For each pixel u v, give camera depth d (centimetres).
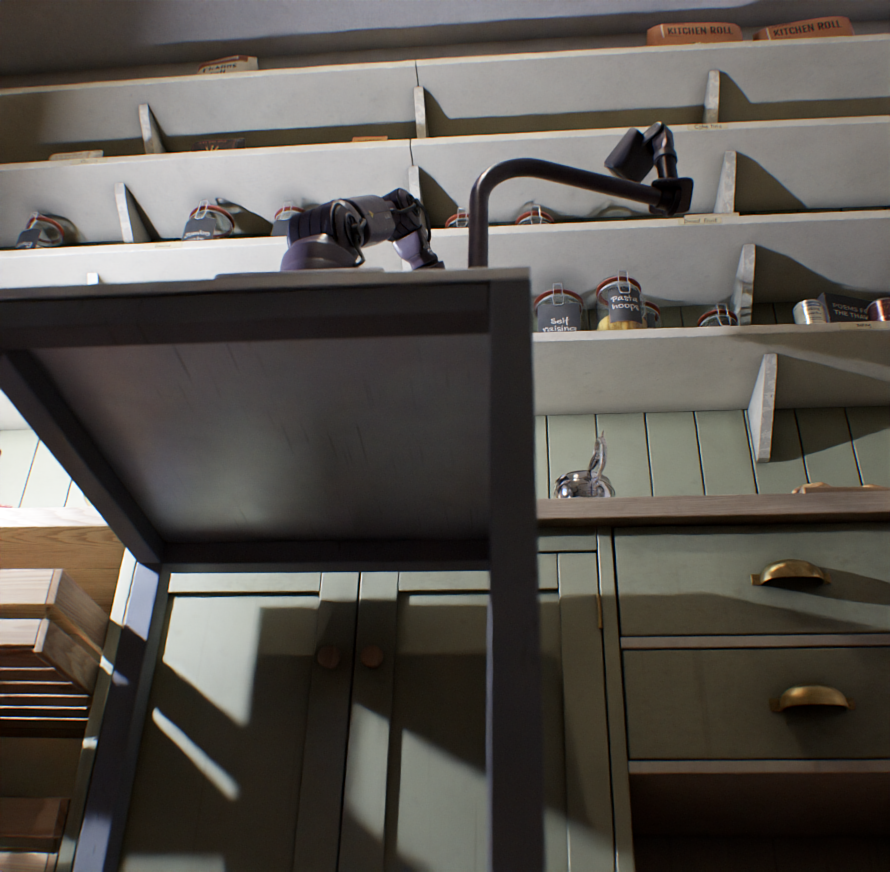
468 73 230.3
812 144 209.9
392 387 102.7
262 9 266.2
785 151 211.8
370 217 140.3
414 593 138.0
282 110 240.9
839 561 133.9
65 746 172.4
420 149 214.6
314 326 89.0
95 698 133.0
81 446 110.1
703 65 226.3
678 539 138.1
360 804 122.2
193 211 225.5
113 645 137.1
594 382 191.1
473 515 126.1
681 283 207.5
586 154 214.4
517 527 74.3
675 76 229.1
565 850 117.6
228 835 122.2
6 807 126.0
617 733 124.0
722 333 177.8
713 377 188.6
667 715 124.7
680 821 144.7
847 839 152.2
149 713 131.9
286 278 90.5
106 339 91.5
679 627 131.0
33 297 92.2
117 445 114.3
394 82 233.1
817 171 216.2
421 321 87.9
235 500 124.7
